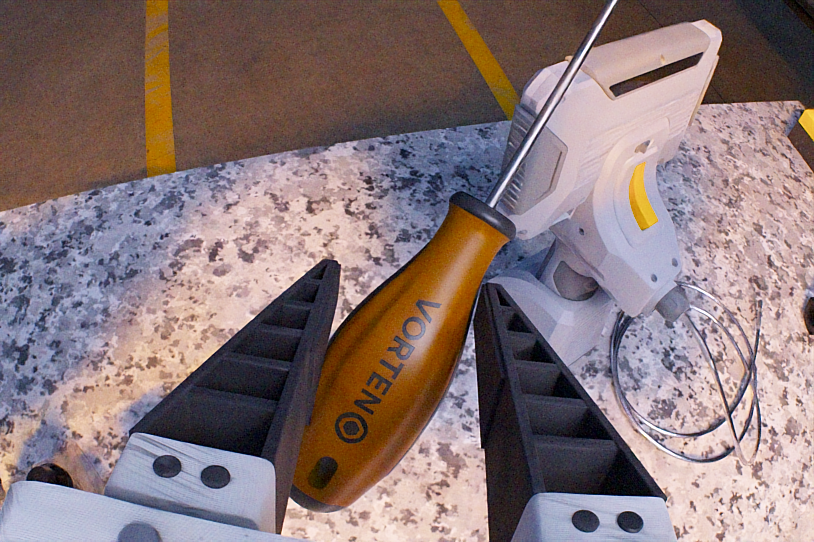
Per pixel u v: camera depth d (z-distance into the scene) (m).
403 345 0.150
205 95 1.714
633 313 0.368
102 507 0.068
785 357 0.515
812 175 0.678
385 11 2.056
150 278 0.473
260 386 0.117
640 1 2.414
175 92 1.708
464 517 0.406
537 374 0.130
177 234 0.499
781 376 0.503
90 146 1.556
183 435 0.104
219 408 0.103
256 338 0.128
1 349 0.416
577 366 0.483
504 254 0.534
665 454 0.449
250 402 0.104
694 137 0.669
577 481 0.109
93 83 1.696
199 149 1.596
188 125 1.640
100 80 1.706
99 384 0.418
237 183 0.537
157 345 0.443
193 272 0.482
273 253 0.502
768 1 2.781
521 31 2.103
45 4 1.918
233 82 1.757
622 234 0.345
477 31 2.059
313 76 1.812
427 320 0.152
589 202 0.339
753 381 0.489
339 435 0.151
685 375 0.491
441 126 1.760
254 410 0.103
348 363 0.152
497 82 1.911
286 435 0.101
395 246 0.523
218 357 0.114
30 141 1.541
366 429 0.151
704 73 0.324
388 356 0.150
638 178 0.338
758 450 0.458
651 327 0.513
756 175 0.653
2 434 0.380
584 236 0.355
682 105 0.332
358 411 0.150
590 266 0.367
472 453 0.433
